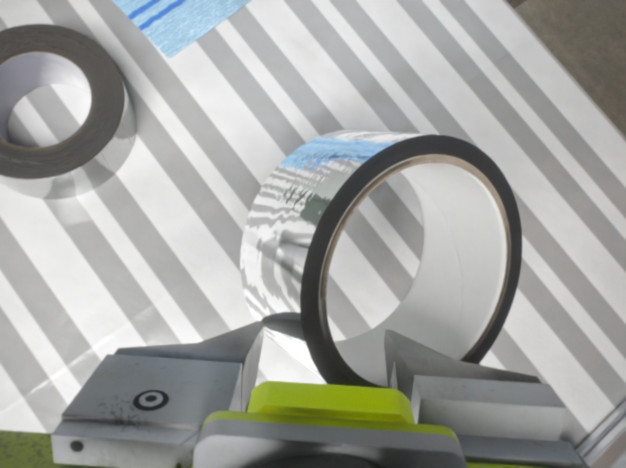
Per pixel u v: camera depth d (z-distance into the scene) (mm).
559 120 513
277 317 193
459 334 227
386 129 489
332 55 499
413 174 238
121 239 437
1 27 465
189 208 450
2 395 400
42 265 425
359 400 118
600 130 517
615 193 503
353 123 486
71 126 453
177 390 137
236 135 469
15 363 406
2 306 414
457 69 512
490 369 164
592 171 505
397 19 516
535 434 143
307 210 179
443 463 108
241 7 497
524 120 509
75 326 418
